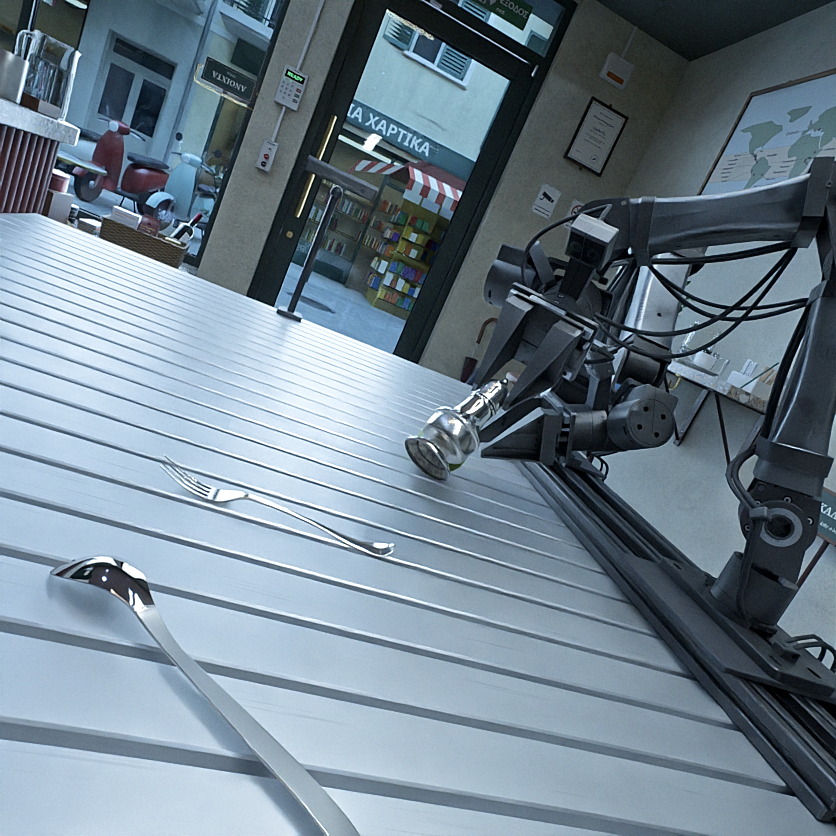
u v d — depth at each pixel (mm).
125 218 2664
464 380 3374
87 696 271
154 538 401
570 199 3273
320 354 1185
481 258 3287
